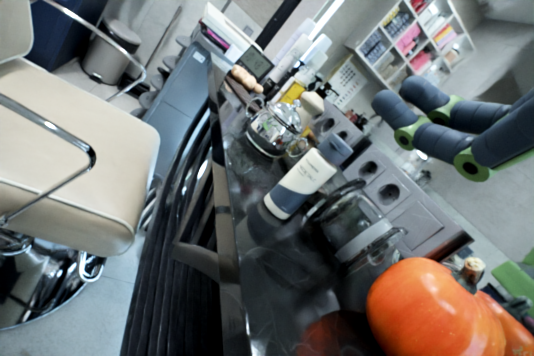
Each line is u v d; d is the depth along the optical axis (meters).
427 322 0.242
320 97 0.643
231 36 1.194
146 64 2.280
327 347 0.239
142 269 0.659
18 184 0.539
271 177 0.451
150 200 1.240
